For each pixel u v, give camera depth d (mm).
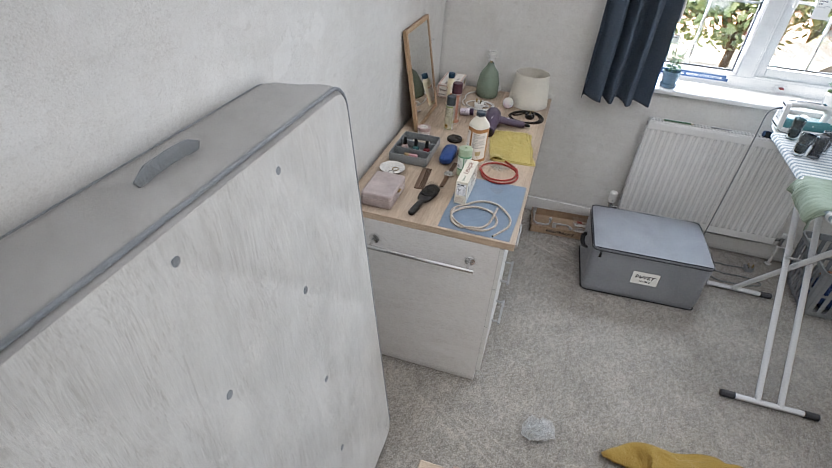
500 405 2113
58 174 774
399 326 2161
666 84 2703
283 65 1326
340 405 1411
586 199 3212
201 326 805
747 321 2607
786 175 2691
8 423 539
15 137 698
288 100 1092
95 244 659
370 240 1940
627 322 2552
